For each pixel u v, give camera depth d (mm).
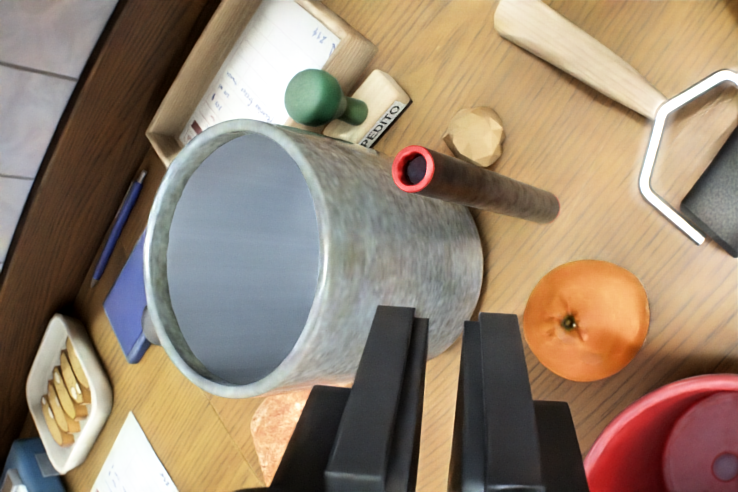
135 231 541
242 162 301
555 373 282
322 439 69
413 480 73
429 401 354
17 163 463
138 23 439
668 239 281
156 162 529
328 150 249
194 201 301
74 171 497
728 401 250
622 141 298
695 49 275
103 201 542
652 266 285
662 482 262
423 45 372
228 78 469
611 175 300
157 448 507
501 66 341
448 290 287
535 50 305
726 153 238
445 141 341
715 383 180
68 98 456
